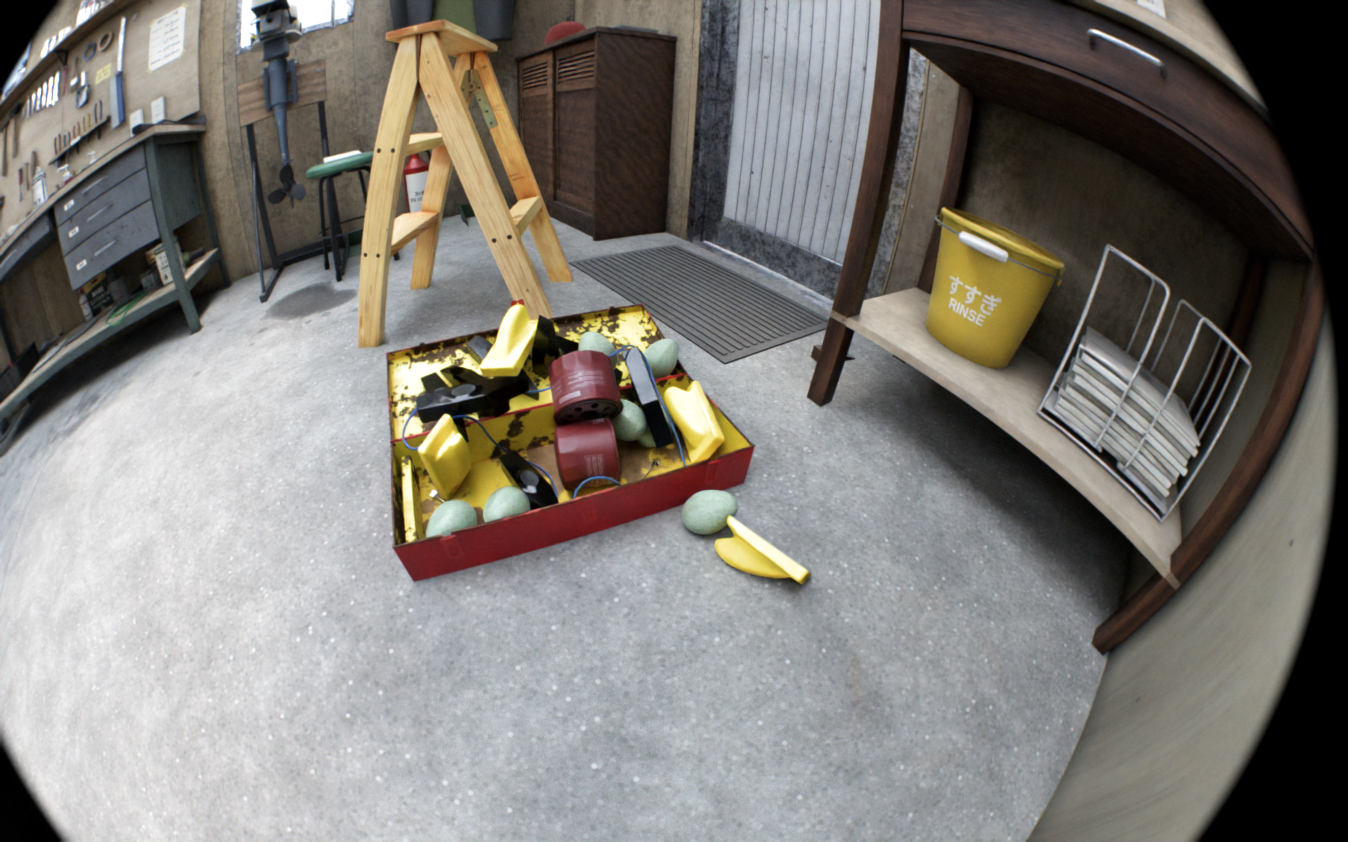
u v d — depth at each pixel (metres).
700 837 0.291
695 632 0.480
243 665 0.361
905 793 0.295
